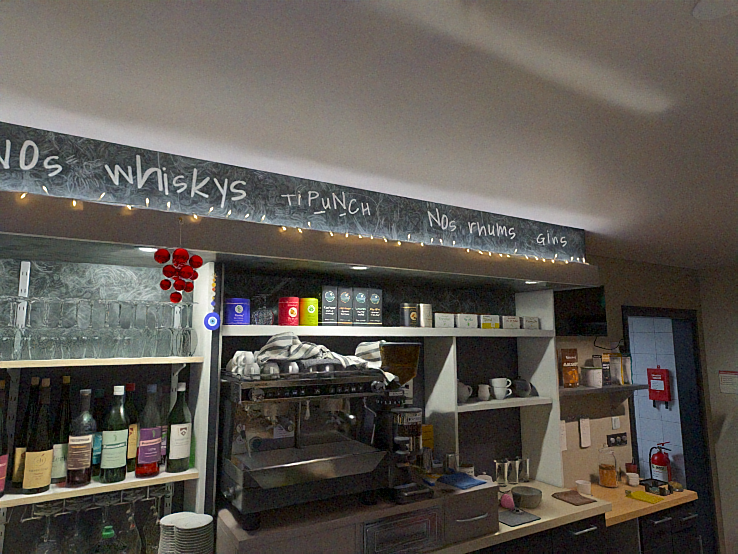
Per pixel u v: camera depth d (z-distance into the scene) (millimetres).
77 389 1814
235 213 1693
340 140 1500
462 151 1590
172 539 1616
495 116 1343
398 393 2033
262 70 1113
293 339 1918
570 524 2326
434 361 2570
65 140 1453
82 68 1111
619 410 3493
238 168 1716
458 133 1452
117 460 1637
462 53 1049
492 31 976
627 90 1211
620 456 3439
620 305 3641
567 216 2433
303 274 2198
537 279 2352
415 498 1867
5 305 1732
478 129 1425
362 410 2029
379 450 1856
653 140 1514
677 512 2975
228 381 1787
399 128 1416
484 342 2892
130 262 1854
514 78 1150
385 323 2545
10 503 1477
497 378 2792
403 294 2625
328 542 1685
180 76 1140
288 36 990
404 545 1834
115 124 1394
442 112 1318
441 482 2133
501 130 1433
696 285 4239
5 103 1277
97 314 1873
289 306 2011
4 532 1667
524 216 2429
